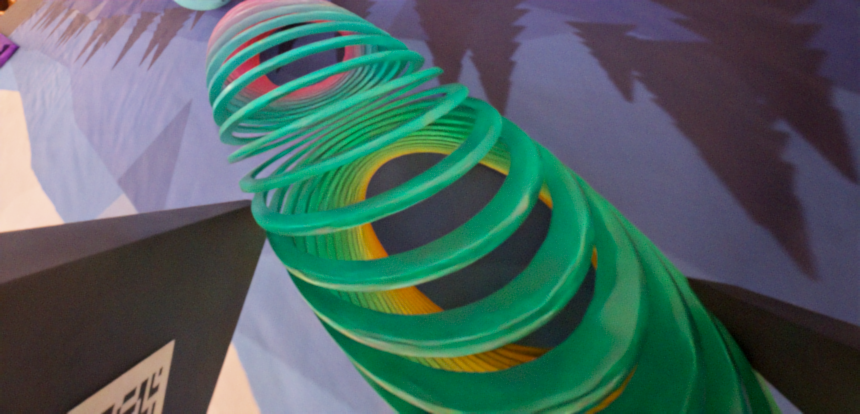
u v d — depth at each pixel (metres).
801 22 0.090
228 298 0.053
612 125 0.094
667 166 0.084
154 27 0.273
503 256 0.088
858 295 0.062
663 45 0.101
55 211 0.184
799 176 0.074
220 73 0.075
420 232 0.099
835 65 0.082
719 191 0.078
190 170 0.157
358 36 0.066
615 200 0.085
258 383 0.095
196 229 0.051
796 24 0.090
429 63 0.134
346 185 0.093
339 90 0.113
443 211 0.100
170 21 0.267
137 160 0.179
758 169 0.077
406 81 0.053
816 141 0.076
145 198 0.159
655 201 0.081
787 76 0.084
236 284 0.056
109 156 0.192
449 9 0.147
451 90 0.061
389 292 0.079
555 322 0.077
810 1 0.092
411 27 0.150
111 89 0.241
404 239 0.100
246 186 0.056
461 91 0.055
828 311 0.062
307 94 0.121
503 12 0.133
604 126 0.095
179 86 0.204
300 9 0.087
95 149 0.203
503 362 0.073
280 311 0.103
